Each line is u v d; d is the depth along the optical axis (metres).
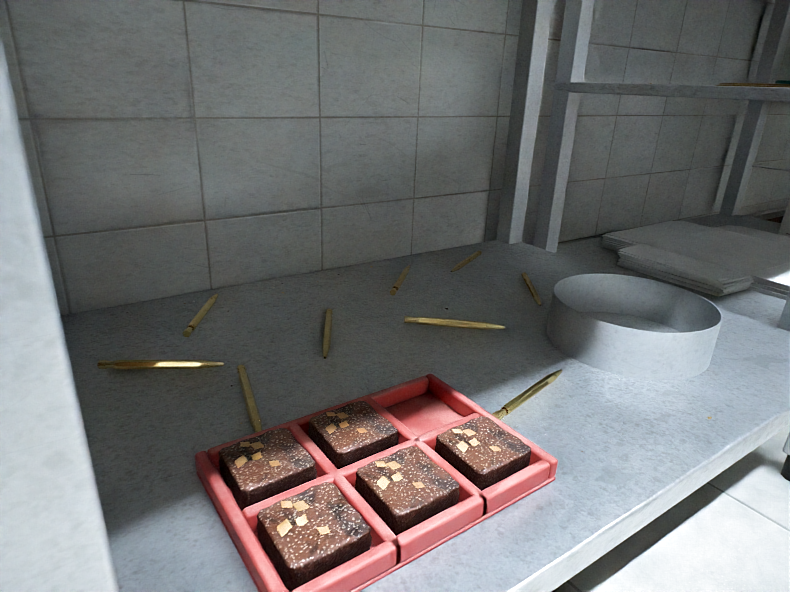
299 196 0.905
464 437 0.459
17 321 0.142
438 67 0.975
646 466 0.476
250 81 0.800
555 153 1.133
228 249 0.866
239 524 0.370
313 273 0.918
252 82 0.802
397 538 0.364
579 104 1.215
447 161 1.057
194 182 0.802
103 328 0.694
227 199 0.838
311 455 0.444
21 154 0.132
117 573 0.356
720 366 0.655
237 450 0.433
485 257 1.036
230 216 0.850
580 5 1.024
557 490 0.444
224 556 0.372
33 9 0.635
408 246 1.072
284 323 0.727
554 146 1.132
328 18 0.834
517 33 1.050
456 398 0.532
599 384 0.606
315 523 0.364
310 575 0.339
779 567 0.625
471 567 0.370
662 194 1.530
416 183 1.032
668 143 1.464
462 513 0.390
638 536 0.661
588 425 0.531
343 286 0.865
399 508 0.379
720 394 0.594
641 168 1.431
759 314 0.920
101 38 0.681
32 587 0.168
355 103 0.906
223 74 0.776
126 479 0.439
